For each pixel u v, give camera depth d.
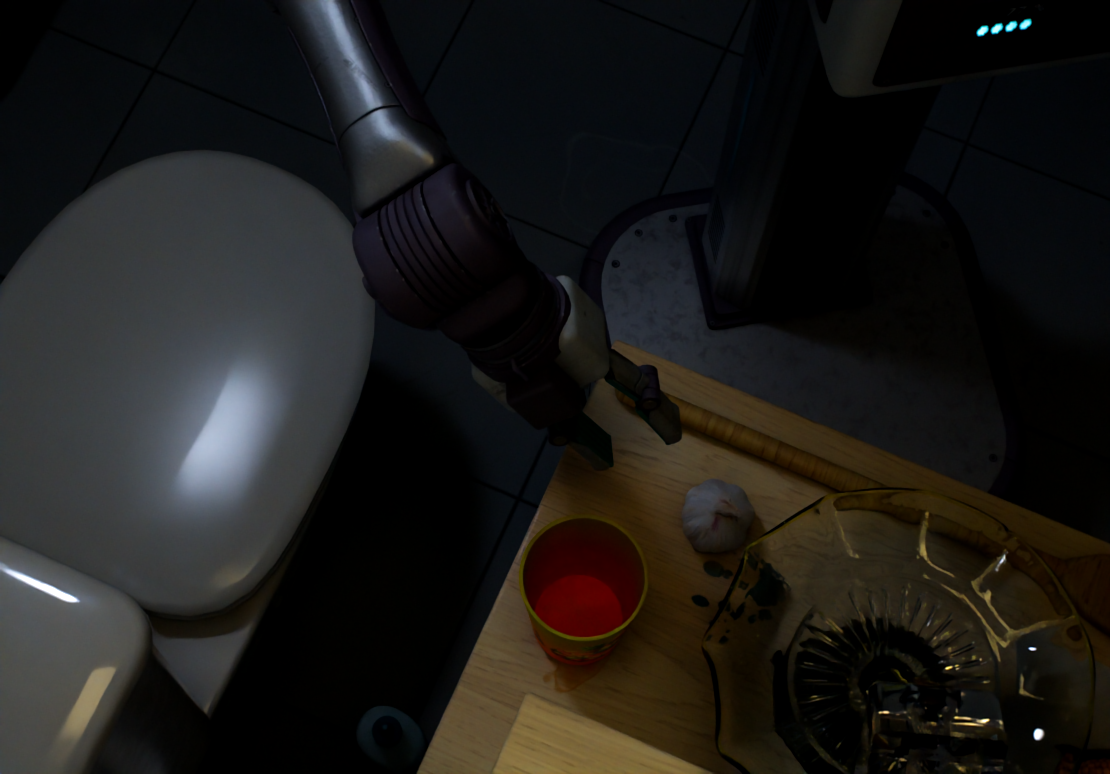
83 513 1.603
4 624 1.188
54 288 1.675
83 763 1.168
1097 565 1.210
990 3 0.917
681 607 1.212
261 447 1.627
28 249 1.698
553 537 1.121
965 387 1.858
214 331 1.661
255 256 1.687
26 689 1.174
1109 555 1.214
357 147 0.959
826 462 1.230
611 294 1.886
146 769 1.370
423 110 0.983
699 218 1.896
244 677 1.992
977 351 1.871
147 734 1.325
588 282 1.893
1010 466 1.832
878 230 1.915
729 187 1.683
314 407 1.642
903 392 1.855
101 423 1.631
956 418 1.847
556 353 1.004
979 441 1.839
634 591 1.140
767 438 1.235
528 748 0.684
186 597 1.584
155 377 1.646
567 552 1.164
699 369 1.860
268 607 1.646
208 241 1.692
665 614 1.210
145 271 1.680
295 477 1.621
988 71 0.995
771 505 1.237
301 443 1.631
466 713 1.187
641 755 0.684
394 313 0.949
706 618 1.210
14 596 1.195
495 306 0.977
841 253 1.763
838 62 0.973
